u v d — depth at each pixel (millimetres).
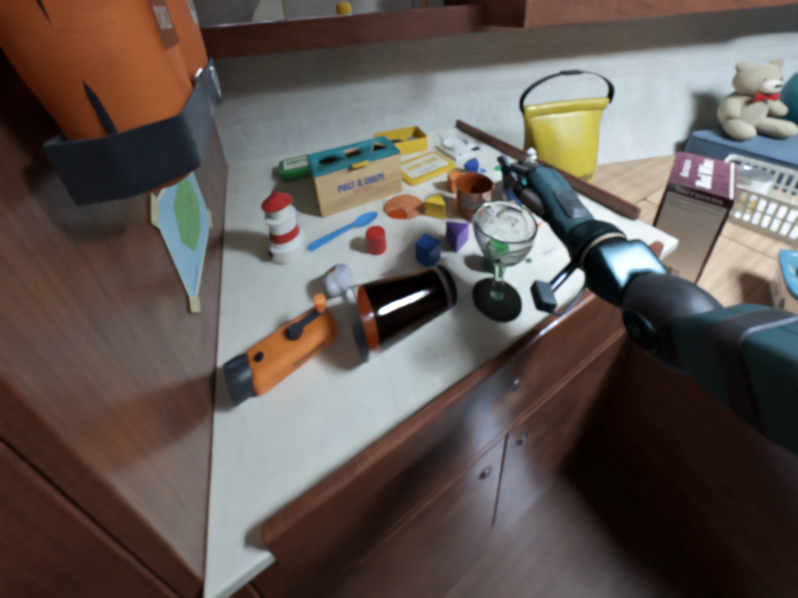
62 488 163
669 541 666
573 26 1008
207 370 362
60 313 173
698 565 632
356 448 311
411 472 357
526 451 552
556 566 648
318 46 732
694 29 1062
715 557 596
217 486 293
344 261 536
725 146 969
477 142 923
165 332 286
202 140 229
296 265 535
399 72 968
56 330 167
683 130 1116
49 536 168
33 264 163
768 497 496
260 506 279
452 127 1031
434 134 998
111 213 248
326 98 938
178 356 299
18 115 179
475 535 576
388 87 971
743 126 945
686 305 240
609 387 700
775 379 174
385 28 751
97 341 196
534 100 1053
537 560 656
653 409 642
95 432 176
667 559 646
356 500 291
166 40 202
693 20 1052
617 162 1085
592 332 505
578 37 1021
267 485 291
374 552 382
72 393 167
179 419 271
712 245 578
